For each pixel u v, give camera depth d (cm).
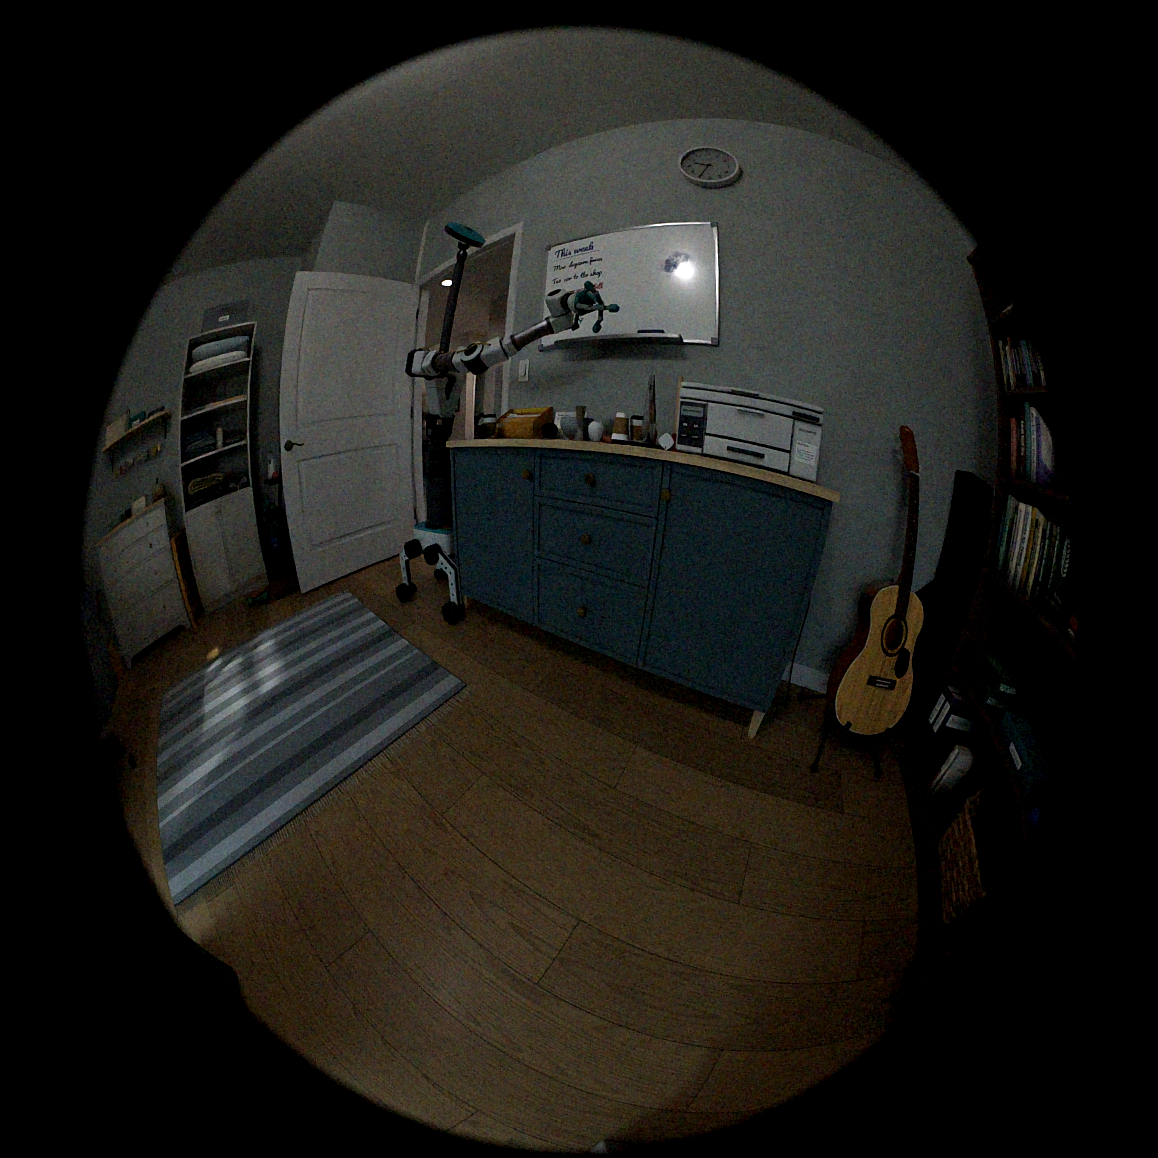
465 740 91.0
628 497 93.0
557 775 83.8
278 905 25.3
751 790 77.1
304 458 136.8
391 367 171.1
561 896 52.9
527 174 93.0
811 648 114.0
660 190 74.8
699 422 79.0
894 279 39.8
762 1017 19.0
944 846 24.2
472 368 96.1
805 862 52.2
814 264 60.7
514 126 54.7
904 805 53.3
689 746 94.4
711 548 84.7
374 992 20.7
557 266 113.4
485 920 45.2
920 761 56.8
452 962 34.5
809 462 65.5
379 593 170.4
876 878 37.6
